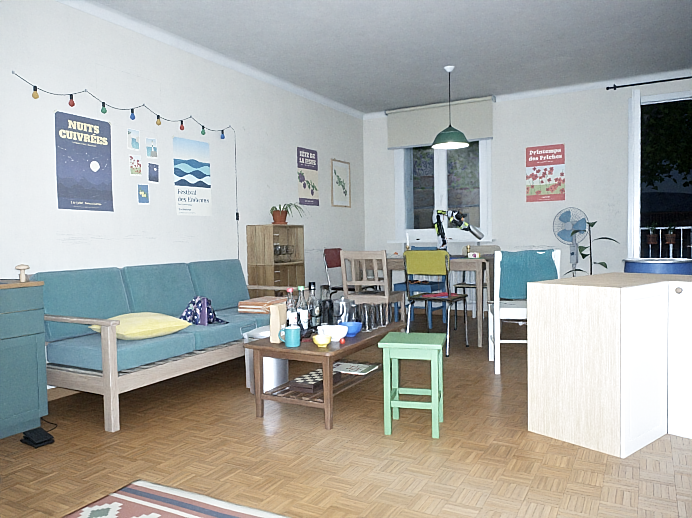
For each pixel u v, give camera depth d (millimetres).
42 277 3128
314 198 5986
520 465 2274
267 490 2093
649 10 3866
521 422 2791
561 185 5901
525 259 3631
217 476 2225
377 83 5578
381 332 3186
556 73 5350
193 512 1920
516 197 6133
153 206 4047
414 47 4532
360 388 3474
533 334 2629
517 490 2053
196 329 3410
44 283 3125
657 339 2513
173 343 3162
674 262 3698
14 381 2717
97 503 2000
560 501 1963
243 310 4083
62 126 3416
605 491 2031
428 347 2563
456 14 3870
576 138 5809
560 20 4016
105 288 3449
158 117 4050
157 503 1991
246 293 4583
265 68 5014
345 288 4802
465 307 4646
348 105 6487
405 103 6444
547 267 3626
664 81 5259
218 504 1975
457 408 3036
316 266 6033
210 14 3787
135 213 3905
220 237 4680
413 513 1898
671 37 4415
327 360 2718
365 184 7024
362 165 6992
